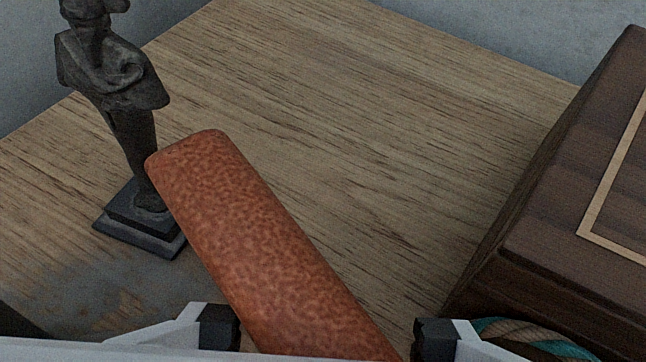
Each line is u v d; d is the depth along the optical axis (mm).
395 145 352
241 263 145
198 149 164
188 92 368
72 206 309
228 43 401
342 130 357
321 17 427
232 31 410
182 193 157
